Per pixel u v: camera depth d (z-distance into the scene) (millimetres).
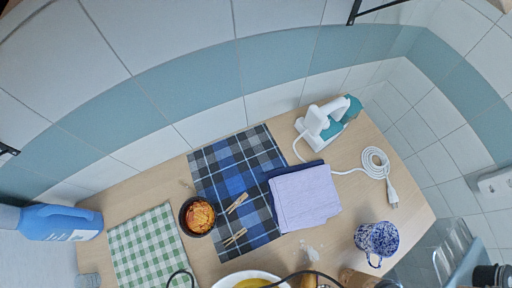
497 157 303
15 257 145
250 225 387
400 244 354
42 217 192
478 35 244
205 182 433
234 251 359
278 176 417
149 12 153
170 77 255
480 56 266
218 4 187
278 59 332
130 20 148
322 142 424
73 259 305
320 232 380
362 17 296
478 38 248
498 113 271
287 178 409
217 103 370
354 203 410
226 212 400
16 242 162
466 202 447
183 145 444
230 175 443
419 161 650
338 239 371
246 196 408
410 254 835
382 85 700
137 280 308
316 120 370
